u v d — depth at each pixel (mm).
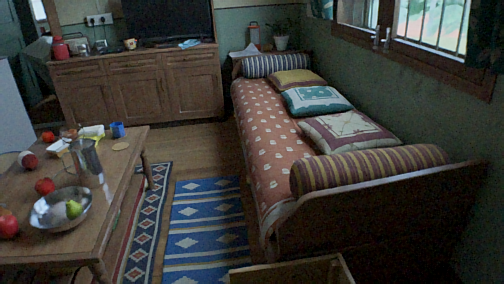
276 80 2122
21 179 1298
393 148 1015
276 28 2563
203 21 2507
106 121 2594
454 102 1029
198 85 2553
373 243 973
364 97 1725
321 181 913
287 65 2352
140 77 2455
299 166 960
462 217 995
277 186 1120
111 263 1213
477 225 961
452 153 1067
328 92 1753
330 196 856
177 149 2365
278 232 899
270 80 2241
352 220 915
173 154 2297
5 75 2003
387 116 1503
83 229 997
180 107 2632
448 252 1085
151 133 2658
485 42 786
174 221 1621
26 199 1160
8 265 861
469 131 971
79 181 1265
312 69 2604
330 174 920
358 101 1808
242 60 2394
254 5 2678
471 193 943
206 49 2420
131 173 1327
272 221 1011
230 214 1648
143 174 1823
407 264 1076
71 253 902
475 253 973
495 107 850
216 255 1401
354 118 1397
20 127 2166
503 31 712
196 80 2530
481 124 914
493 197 886
